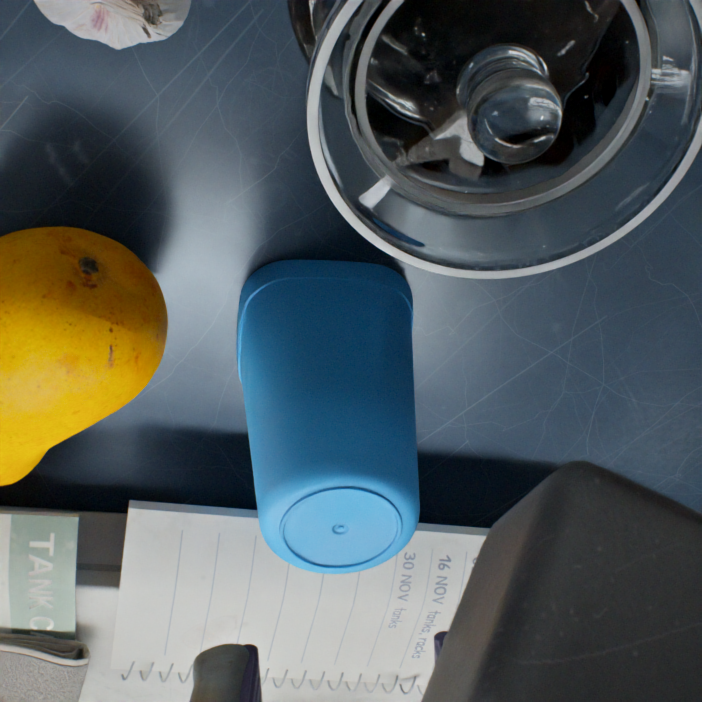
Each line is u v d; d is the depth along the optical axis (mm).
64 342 348
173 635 463
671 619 85
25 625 452
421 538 457
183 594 447
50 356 349
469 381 450
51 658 451
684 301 432
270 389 368
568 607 84
